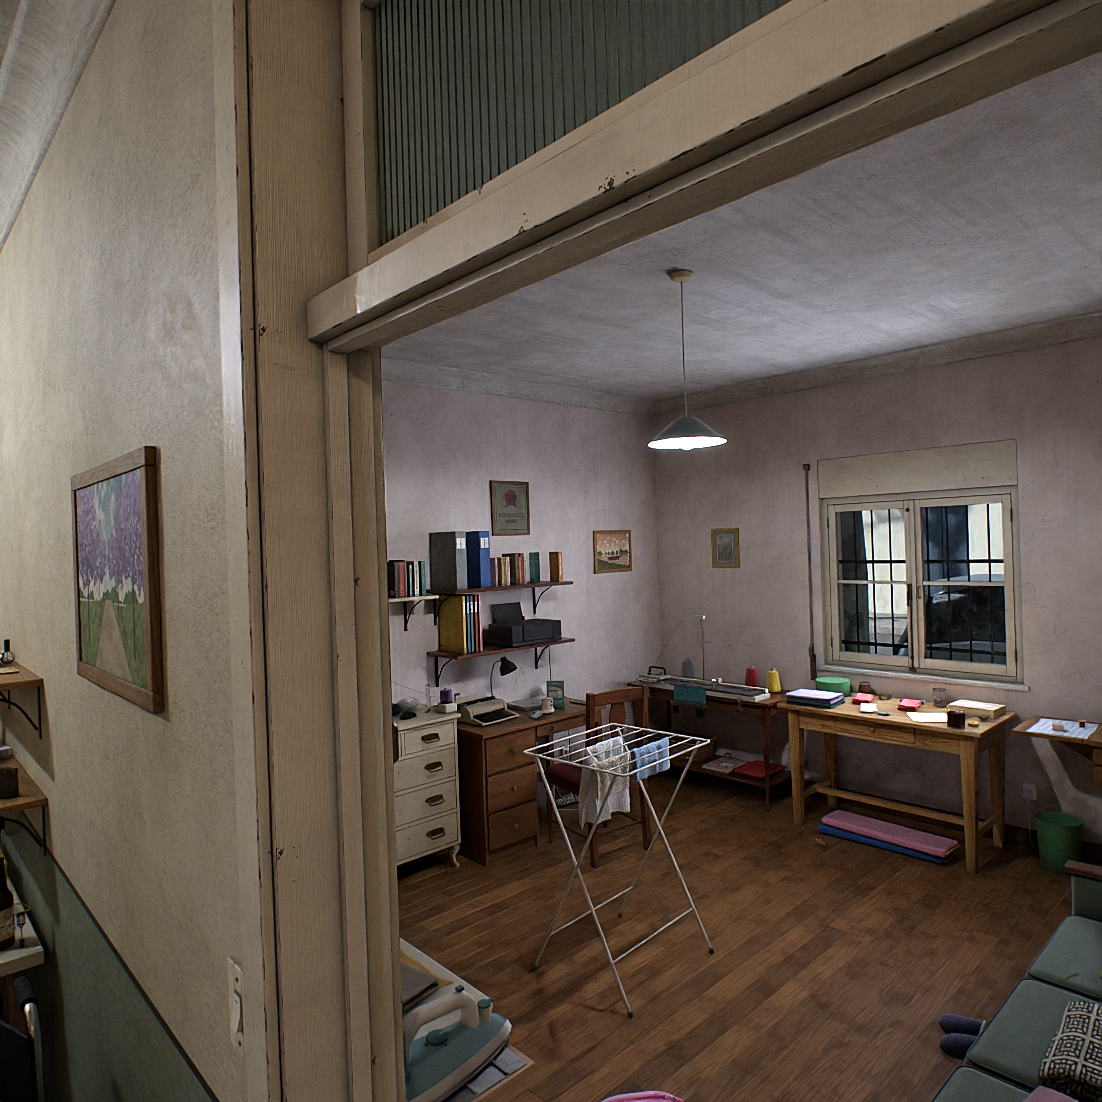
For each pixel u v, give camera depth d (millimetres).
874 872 3967
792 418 5226
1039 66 418
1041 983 2240
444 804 4165
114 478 1341
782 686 5331
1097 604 3955
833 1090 2409
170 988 1220
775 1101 2371
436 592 4505
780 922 3487
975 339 4279
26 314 2069
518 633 4668
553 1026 2787
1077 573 4018
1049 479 4104
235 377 896
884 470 4771
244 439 882
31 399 2036
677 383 5346
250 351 888
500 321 3724
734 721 5630
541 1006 2911
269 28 903
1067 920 2596
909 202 2514
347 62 952
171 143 1112
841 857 4168
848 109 443
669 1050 2632
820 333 4131
